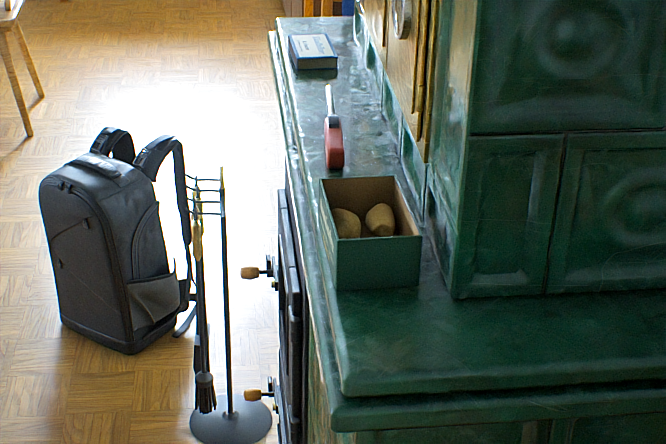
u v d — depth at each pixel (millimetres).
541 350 1013
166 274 2639
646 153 1029
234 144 3831
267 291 2994
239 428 2457
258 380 2641
